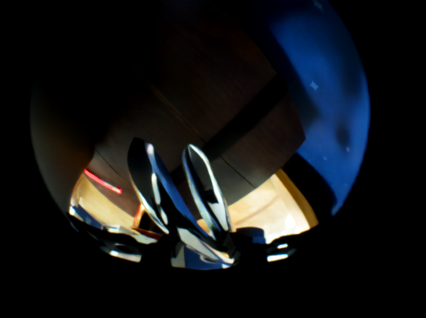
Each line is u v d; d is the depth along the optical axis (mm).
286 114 199
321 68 116
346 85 56
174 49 169
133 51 165
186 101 185
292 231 2641
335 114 122
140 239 804
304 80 187
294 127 206
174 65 174
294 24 108
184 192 221
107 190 220
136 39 161
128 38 159
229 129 195
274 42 194
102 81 170
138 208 170
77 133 109
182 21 160
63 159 62
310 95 194
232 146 204
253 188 231
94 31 78
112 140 192
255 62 178
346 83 54
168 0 148
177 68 175
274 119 199
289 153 218
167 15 156
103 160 200
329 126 158
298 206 235
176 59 172
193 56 173
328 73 102
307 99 214
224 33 167
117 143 194
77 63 76
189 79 179
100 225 1032
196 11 157
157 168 53
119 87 175
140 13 150
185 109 188
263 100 188
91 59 103
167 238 54
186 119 191
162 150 199
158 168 53
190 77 179
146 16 153
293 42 145
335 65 71
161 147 198
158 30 161
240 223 1006
